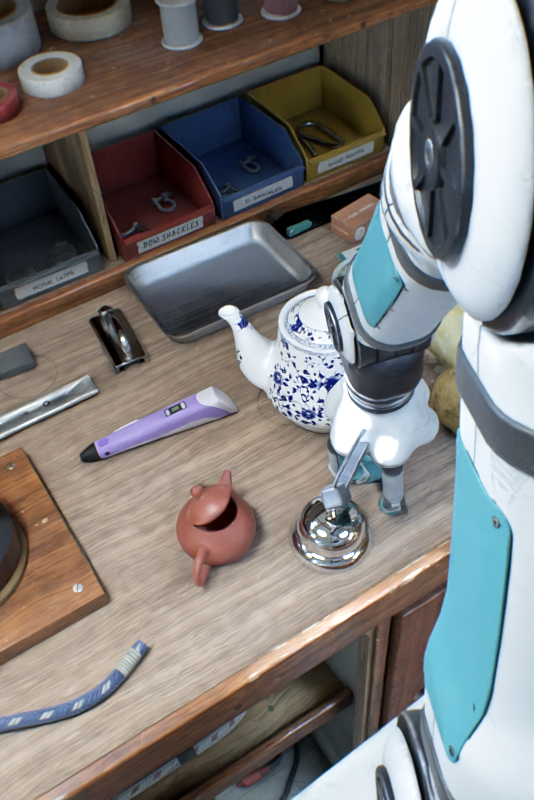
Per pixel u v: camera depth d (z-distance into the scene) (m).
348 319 0.598
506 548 0.268
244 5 1.049
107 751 0.714
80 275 1.132
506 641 0.288
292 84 1.334
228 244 1.153
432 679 0.350
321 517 0.806
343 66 1.325
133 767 0.708
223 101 1.318
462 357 0.276
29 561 0.818
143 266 1.106
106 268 1.149
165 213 1.219
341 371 0.855
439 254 0.230
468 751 0.319
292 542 0.829
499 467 0.258
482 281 0.213
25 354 1.025
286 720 1.092
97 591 0.792
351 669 1.047
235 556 0.810
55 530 0.841
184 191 1.240
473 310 0.230
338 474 0.687
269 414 0.955
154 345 1.042
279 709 1.102
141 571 0.829
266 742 1.052
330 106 1.371
